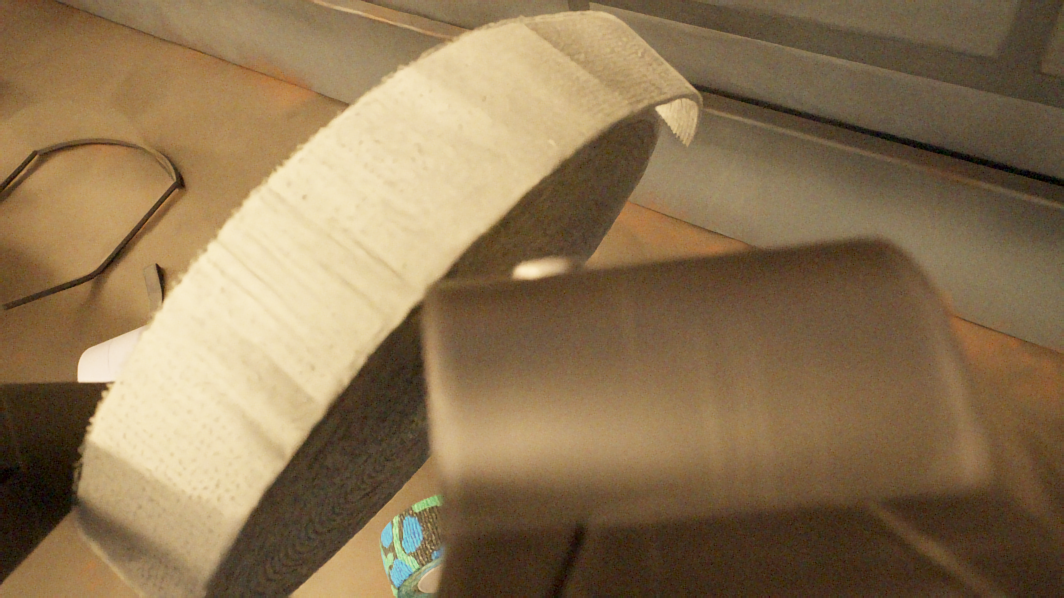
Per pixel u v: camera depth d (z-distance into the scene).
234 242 0.074
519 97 0.087
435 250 0.075
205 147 0.558
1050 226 0.307
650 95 0.107
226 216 0.508
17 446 0.088
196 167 0.545
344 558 0.352
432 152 0.079
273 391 0.073
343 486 0.108
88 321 0.470
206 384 0.075
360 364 0.073
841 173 0.347
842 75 0.339
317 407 0.073
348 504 0.122
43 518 0.091
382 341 0.073
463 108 0.083
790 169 0.363
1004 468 0.329
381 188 0.076
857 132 0.339
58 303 0.483
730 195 0.400
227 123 0.571
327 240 0.074
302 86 0.577
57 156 0.580
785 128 0.349
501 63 0.089
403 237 0.075
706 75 0.382
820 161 0.349
